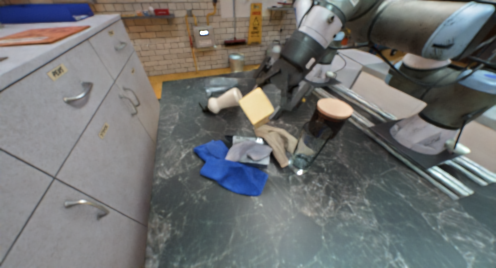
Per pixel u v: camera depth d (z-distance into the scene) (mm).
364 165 445
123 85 872
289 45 270
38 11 741
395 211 354
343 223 335
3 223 284
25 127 352
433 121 397
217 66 3108
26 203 323
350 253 297
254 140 464
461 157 433
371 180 411
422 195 382
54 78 452
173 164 443
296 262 287
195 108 648
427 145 426
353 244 308
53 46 478
